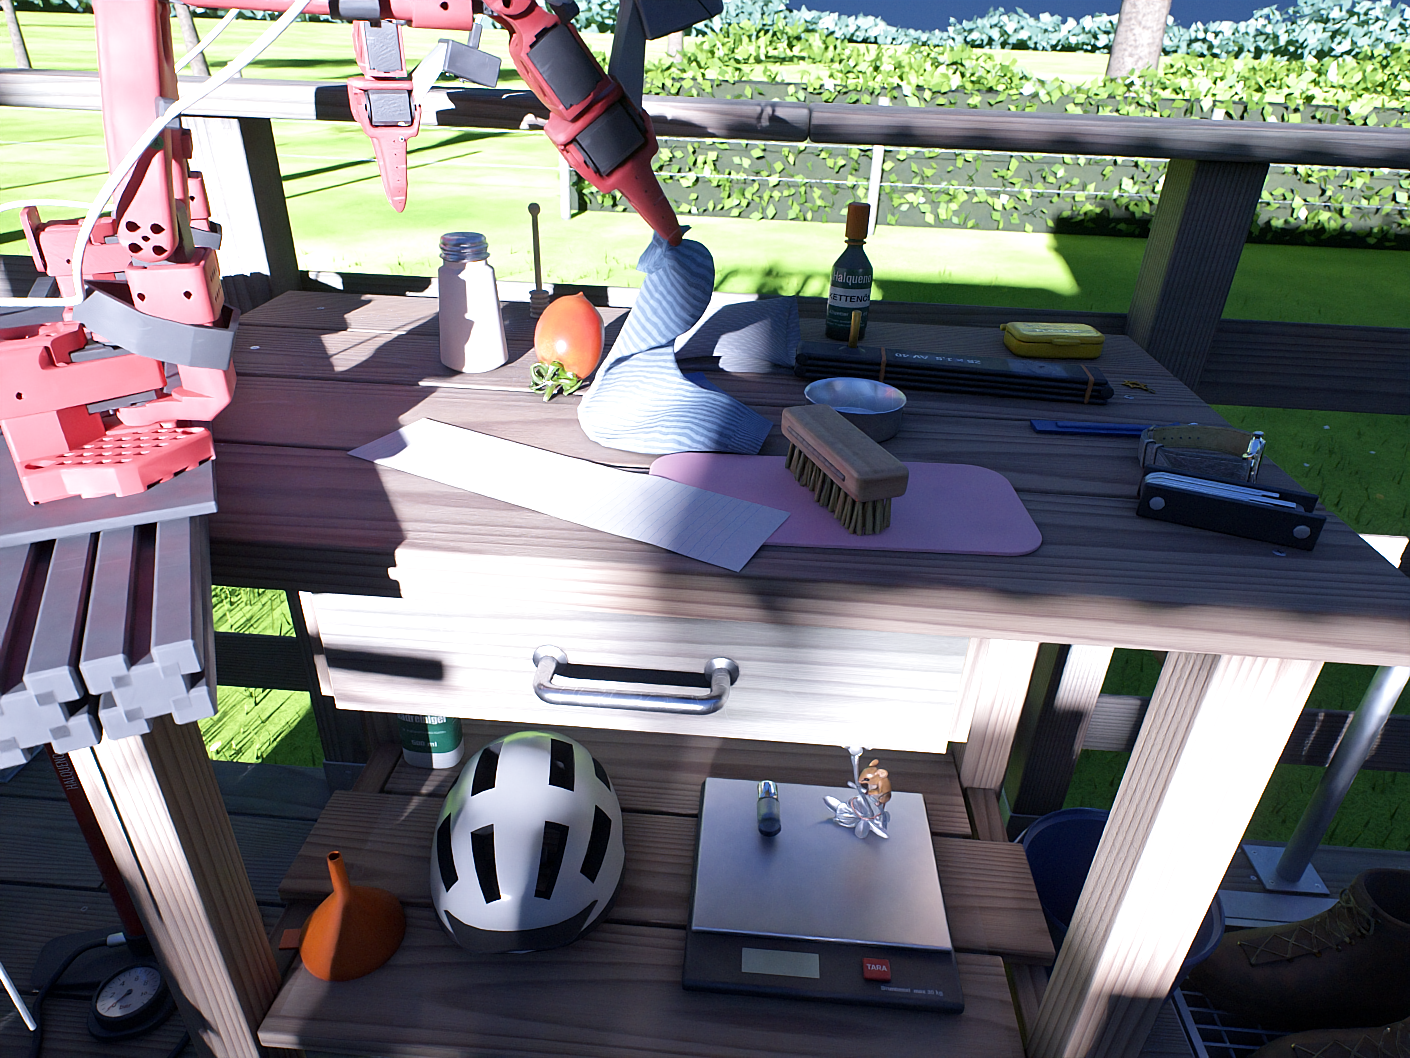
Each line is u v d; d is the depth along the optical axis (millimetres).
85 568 401
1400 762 1286
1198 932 1056
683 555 508
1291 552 536
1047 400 751
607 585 504
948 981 859
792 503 563
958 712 588
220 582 522
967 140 845
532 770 921
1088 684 1172
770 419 693
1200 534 552
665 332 549
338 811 1044
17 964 1134
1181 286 916
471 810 894
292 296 949
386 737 1173
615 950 900
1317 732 1270
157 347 451
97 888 1239
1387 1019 1107
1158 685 615
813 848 983
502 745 979
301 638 1225
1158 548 535
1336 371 1016
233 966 774
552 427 664
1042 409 732
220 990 777
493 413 684
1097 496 600
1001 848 1031
